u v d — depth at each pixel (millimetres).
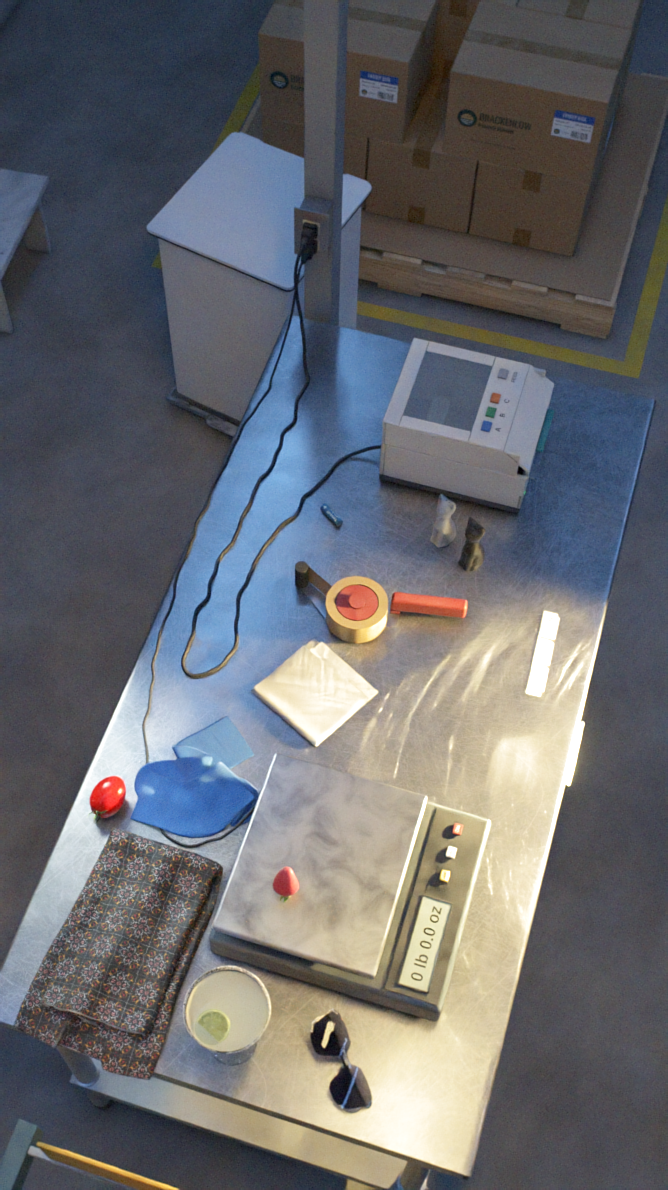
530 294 3709
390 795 2063
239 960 2022
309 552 2427
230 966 1863
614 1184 2629
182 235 3099
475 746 2227
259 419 2586
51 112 4263
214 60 4393
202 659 2314
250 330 3231
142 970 2025
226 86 4325
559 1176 2637
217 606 2369
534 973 2843
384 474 2487
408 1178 2281
